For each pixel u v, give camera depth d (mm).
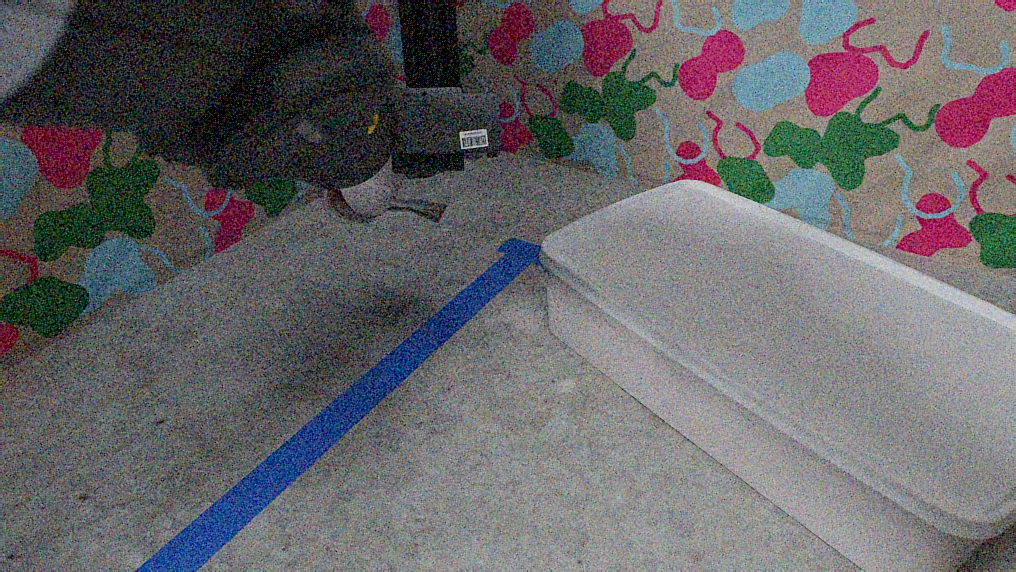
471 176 651
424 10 617
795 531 327
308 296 491
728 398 329
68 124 117
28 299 428
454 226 572
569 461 364
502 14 621
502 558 317
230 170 171
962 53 449
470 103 306
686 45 544
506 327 459
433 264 524
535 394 406
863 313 367
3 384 418
